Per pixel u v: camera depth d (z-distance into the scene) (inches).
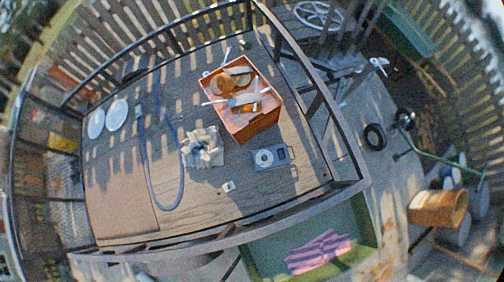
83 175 38.28
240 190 33.75
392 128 46.87
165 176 35.85
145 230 32.43
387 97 56.34
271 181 33.74
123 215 33.77
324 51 64.65
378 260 39.72
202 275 45.27
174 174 35.79
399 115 49.99
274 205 35.00
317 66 42.98
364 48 64.06
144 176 36.16
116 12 35.21
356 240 35.21
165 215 33.48
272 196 32.89
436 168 44.85
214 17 56.49
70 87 46.23
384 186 47.50
